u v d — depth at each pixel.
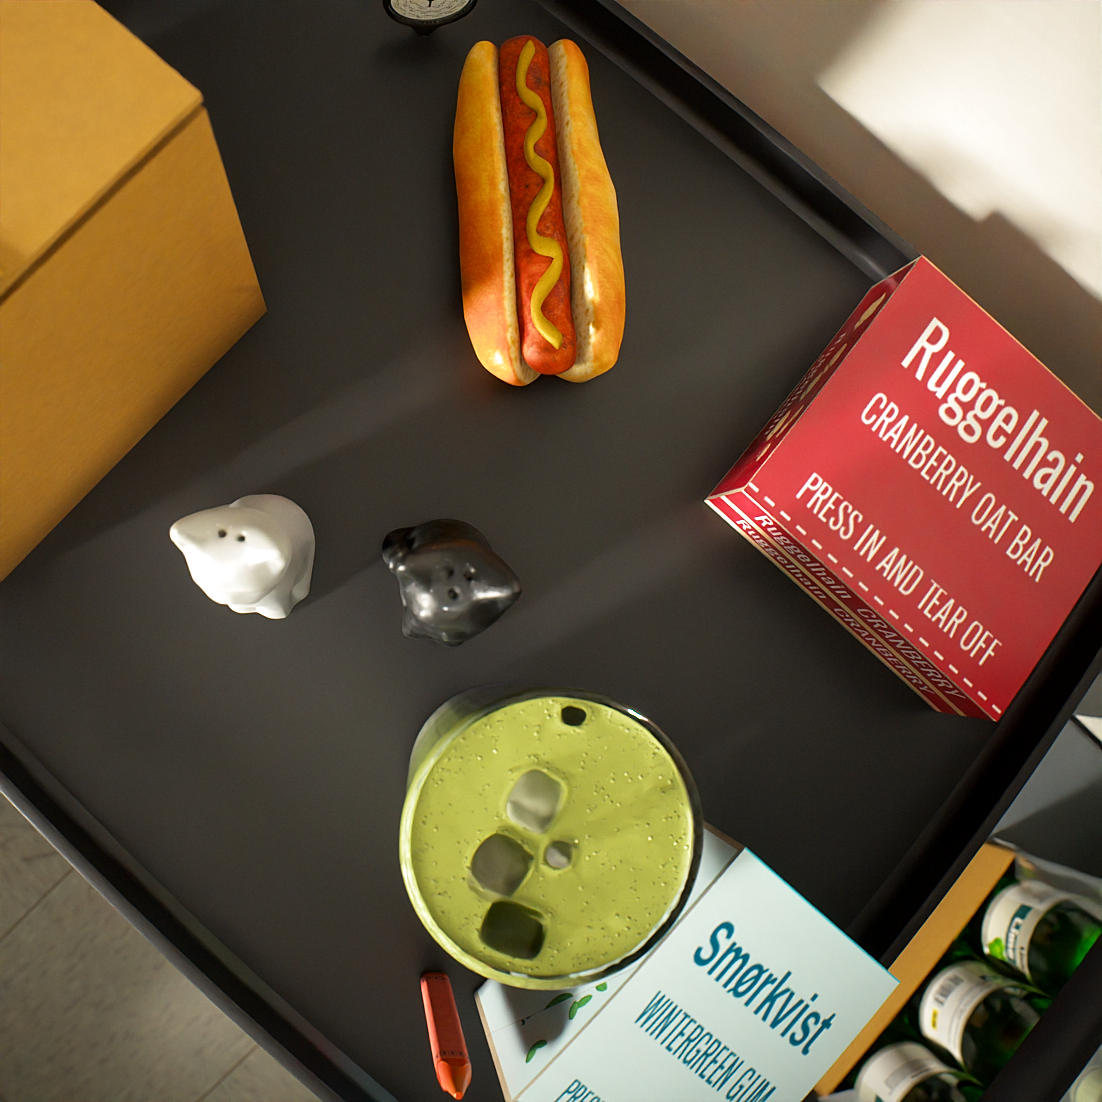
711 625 0.416
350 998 0.379
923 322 0.401
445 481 0.434
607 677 0.412
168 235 0.305
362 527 0.430
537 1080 0.283
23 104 0.256
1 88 0.257
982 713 0.364
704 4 0.484
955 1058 0.583
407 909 0.389
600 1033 0.286
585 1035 0.286
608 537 0.427
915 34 0.395
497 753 0.294
